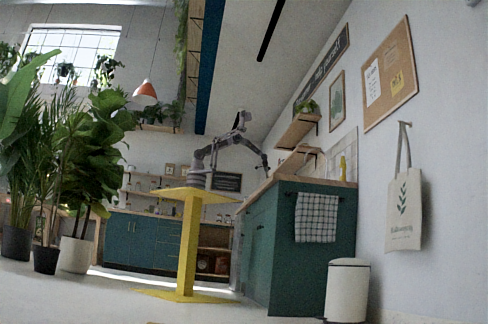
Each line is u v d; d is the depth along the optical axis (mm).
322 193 2421
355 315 1830
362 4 2614
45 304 1429
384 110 2144
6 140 3232
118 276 4030
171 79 6780
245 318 2024
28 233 3404
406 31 1895
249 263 3111
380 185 2139
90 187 3406
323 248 2330
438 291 1387
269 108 5234
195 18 4117
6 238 3247
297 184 2414
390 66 2092
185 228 2972
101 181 3815
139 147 6381
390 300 1785
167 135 6502
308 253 2309
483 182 1214
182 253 2922
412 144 1816
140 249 5364
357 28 2708
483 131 1240
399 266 1770
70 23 6825
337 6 2950
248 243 3303
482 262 1141
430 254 1513
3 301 1223
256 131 6174
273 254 2280
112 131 3669
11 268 2426
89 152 3572
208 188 6365
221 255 6085
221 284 5155
